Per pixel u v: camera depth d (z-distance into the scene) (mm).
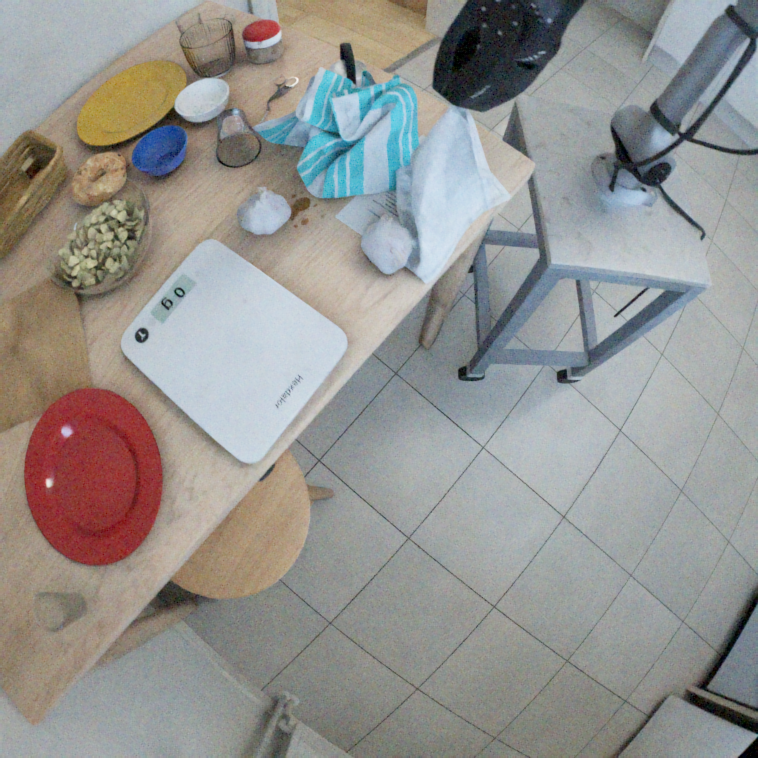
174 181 587
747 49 301
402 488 1210
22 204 527
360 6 1752
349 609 1127
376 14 1730
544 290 717
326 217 566
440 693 1056
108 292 545
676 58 1523
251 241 559
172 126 573
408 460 1229
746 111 1415
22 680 404
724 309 1343
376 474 1221
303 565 1159
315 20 1720
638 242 642
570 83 1616
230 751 719
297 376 495
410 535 1178
